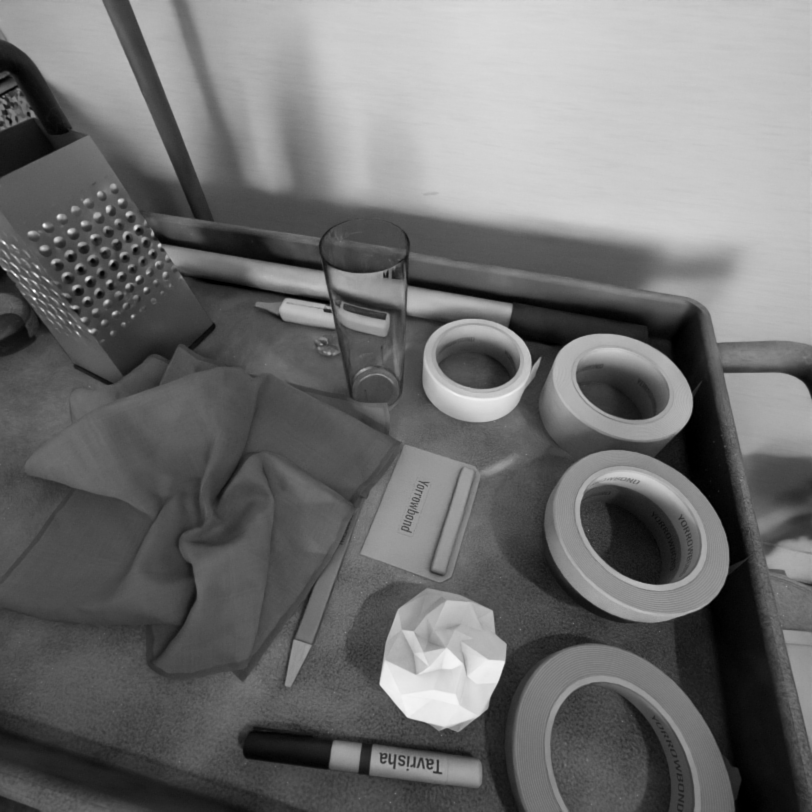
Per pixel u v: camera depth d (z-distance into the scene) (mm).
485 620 273
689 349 411
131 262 355
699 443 362
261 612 303
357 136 492
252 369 430
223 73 472
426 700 239
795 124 394
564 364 375
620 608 260
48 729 268
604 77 398
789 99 382
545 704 257
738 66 372
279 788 253
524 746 246
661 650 295
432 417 400
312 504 328
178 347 404
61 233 304
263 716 272
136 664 288
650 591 260
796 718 232
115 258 343
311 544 324
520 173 482
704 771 241
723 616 292
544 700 259
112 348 365
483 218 535
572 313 434
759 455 765
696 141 421
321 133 498
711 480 335
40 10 466
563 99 419
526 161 471
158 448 352
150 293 379
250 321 468
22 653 291
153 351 402
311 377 425
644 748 266
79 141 296
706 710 277
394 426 394
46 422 394
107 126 555
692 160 434
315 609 301
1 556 326
